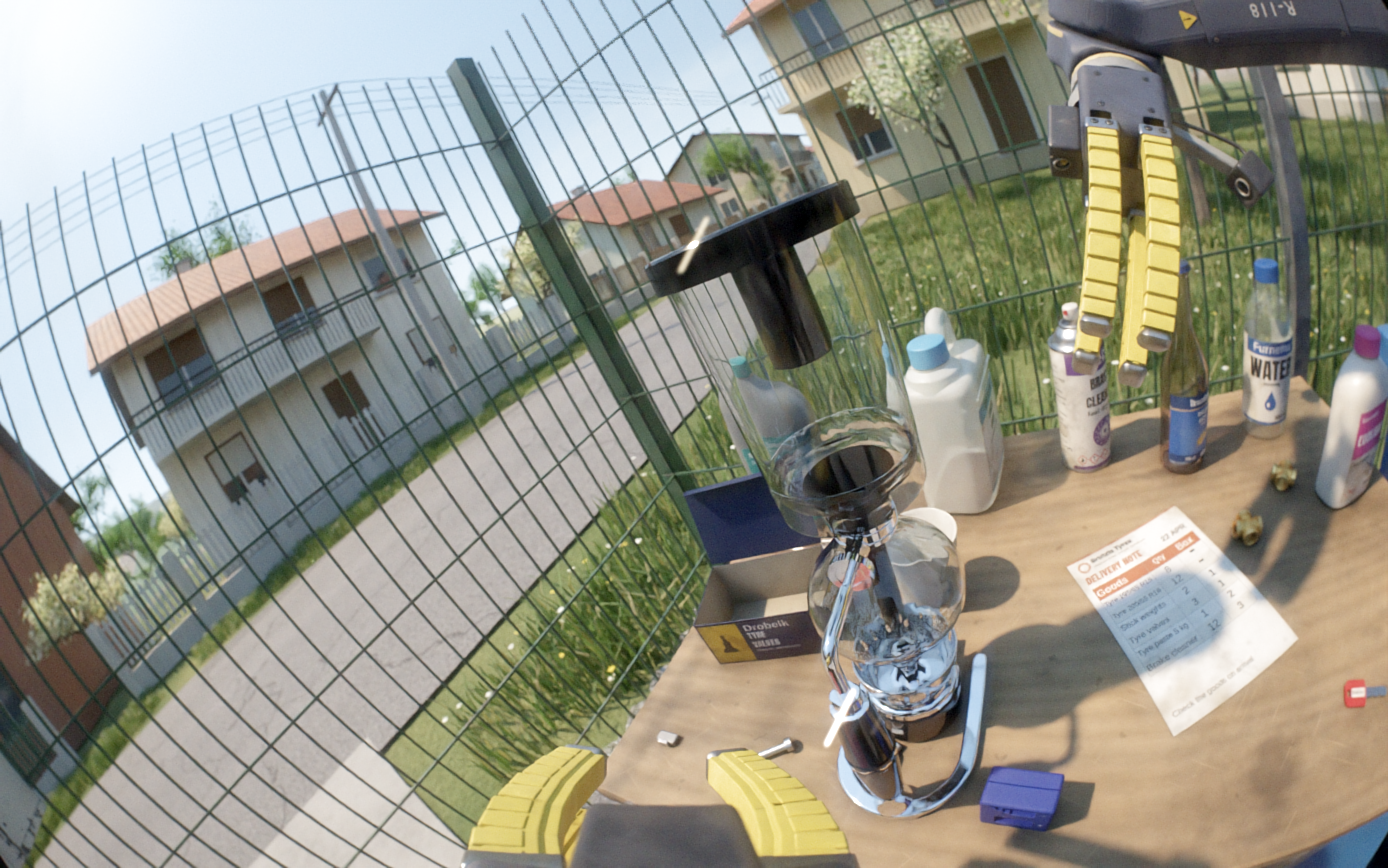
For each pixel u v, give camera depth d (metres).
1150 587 0.284
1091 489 0.419
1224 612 0.210
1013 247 3.567
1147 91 0.132
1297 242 0.261
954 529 0.391
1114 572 0.322
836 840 0.093
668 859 0.057
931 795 0.253
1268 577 0.194
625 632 1.752
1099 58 0.158
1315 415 0.235
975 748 0.267
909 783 0.277
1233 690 0.160
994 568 0.417
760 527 0.509
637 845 0.062
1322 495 0.179
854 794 0.284
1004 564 0.413
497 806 0.107
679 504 1.133
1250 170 0.116
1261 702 0.133
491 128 0.812
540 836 0.095
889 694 0.281
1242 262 1.559
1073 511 0.412
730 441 2.913
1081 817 0.176
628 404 1.037
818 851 0.088
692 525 1.153
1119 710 0.223
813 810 0.113
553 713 1.455
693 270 0.180
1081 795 0.190
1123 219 3.063
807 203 0.164
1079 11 0.158
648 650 1.588
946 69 5.834
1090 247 0.157
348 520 0.535
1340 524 0.149
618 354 1.011
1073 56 0.177
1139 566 0.307
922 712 0.287
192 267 18.795
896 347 2.875
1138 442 0.423
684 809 0.077
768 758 0.356
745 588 0.544
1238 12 0.069
